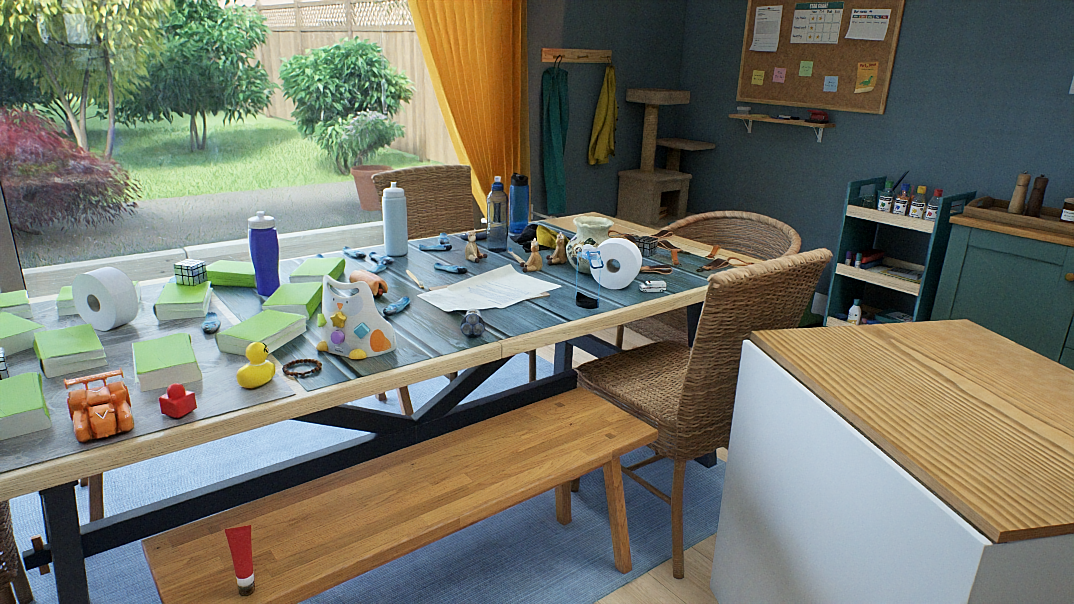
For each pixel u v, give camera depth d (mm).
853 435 1300
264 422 1381
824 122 3701
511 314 1886
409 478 1652
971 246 2911
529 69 3771
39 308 1832
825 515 1399
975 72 3154
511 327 1799
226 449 2561
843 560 1347
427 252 2424
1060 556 1051
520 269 2268
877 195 3531
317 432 2690
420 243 2531
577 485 2363
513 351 1729
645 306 1988
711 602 1920
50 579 1928
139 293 1927
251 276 2012
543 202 4097
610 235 2713
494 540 2130
